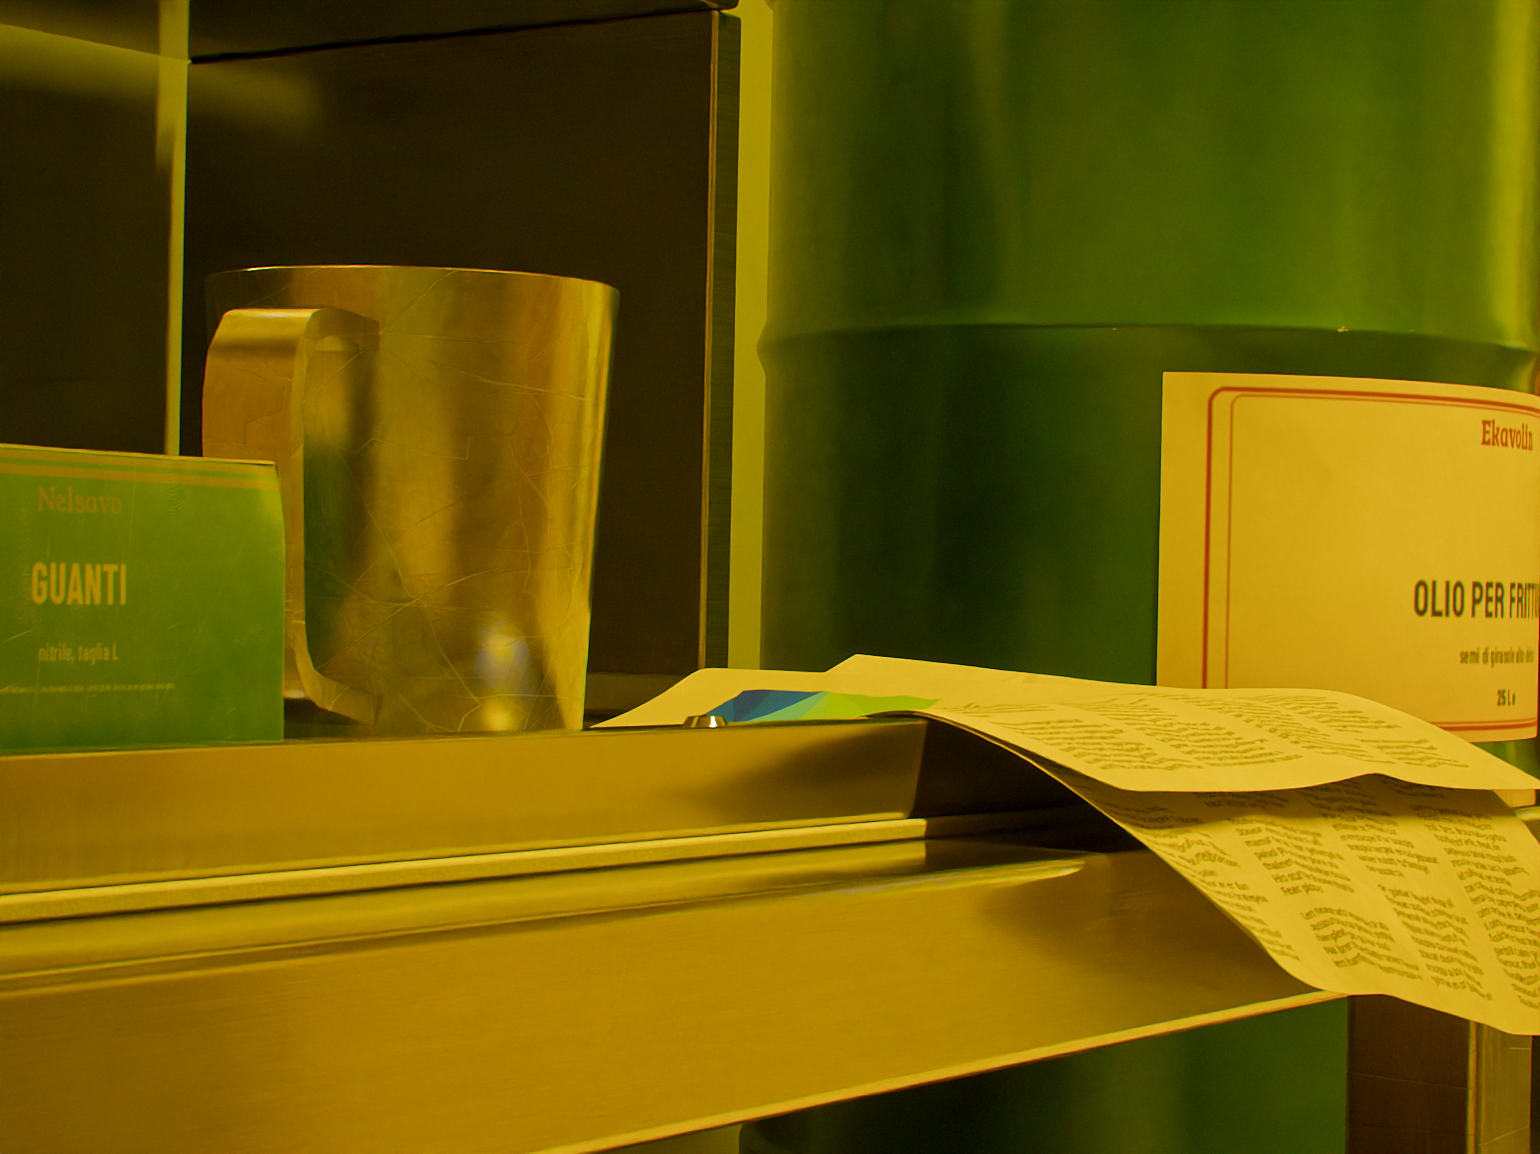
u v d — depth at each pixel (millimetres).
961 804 719
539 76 1126
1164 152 1088
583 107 1115
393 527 679
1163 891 689
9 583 529
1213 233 1087
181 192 1244
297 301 681
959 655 1108
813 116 1165
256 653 588
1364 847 763
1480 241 1129
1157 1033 690
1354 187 1097
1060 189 1095
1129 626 1088
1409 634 1108
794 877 600
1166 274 1088
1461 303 1123
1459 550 1122
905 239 1124
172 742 537
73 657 543
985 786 727
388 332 677
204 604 574
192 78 1217
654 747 627
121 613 553
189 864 526
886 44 1131
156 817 520
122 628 554
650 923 543
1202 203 1087
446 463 680
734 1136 1291
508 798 591
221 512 578
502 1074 512
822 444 1155
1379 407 1101
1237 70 1088
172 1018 453
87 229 1205
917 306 1119
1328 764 766
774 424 1197
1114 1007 673
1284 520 1090
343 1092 482
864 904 596
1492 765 851
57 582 539
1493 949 783
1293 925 702
